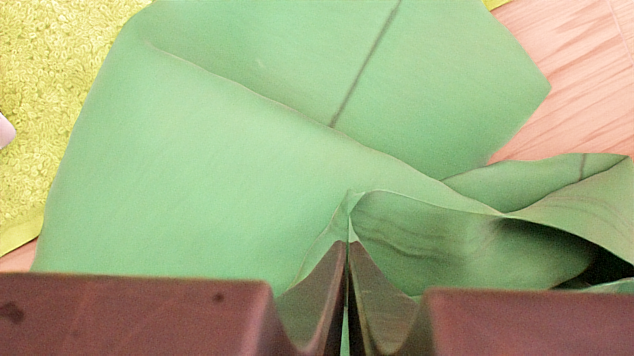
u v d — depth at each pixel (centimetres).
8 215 18.8
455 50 16.1
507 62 16.1
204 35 17.5
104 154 16.5
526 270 16.3
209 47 17.6
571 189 16.6
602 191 16.3
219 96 15.8
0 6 18.1
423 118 16.4
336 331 10.7
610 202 16.1
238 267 17.2
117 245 17.4
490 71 16.1
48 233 17.5
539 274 16.3
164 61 15.8
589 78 18.4
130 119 16.1
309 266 15.5
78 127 17.0
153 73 15.8
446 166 17.4
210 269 17.3
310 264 15.5
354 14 16.6
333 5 16.6
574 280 17.4
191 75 15.8
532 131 18.6
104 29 18.1
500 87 16.2
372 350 7.4
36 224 18.8
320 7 16.6
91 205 16.9
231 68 17.6
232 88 16.0
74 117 18.4
